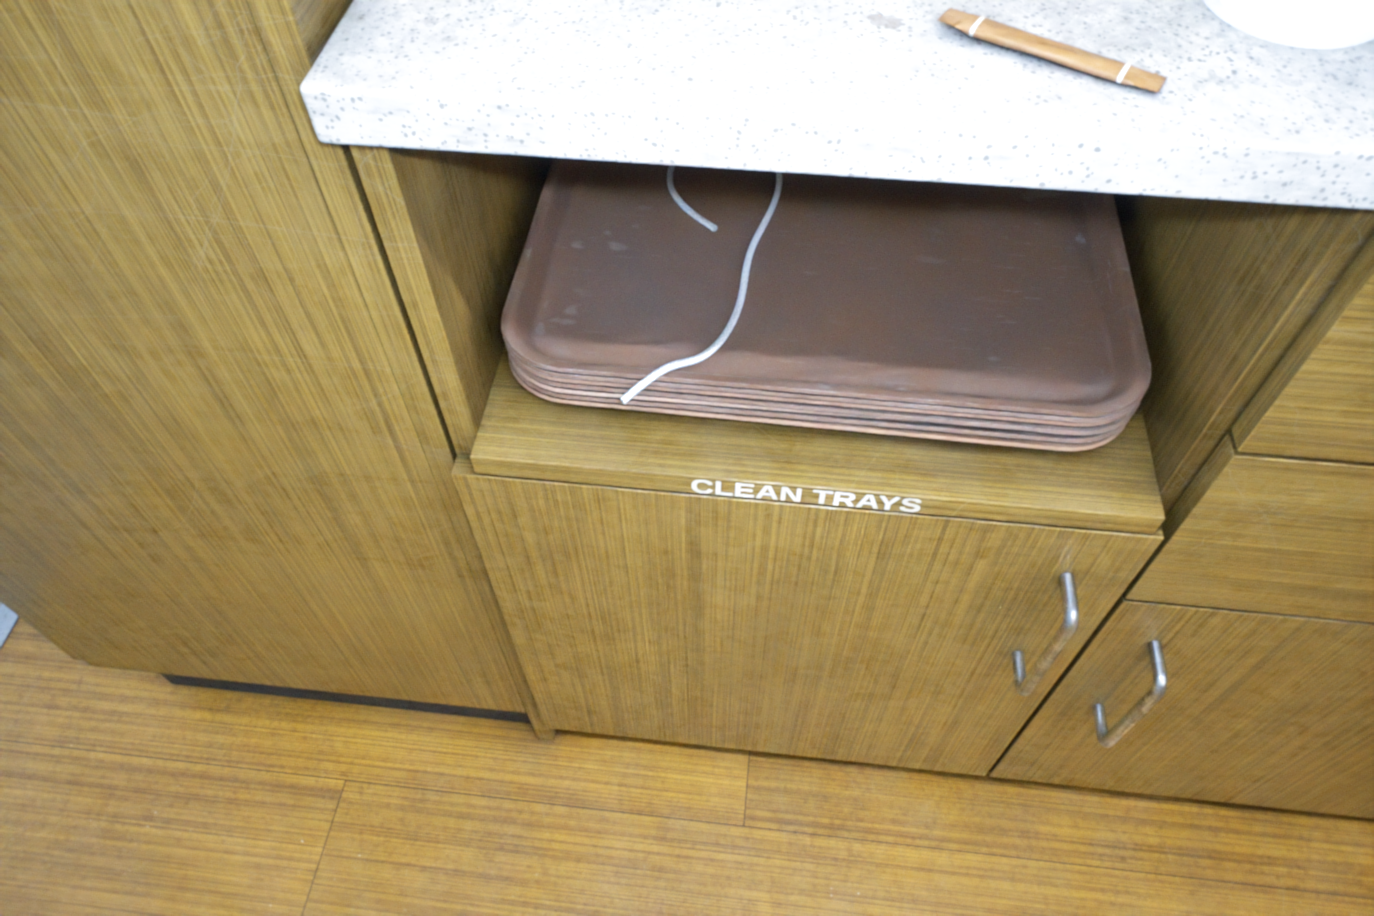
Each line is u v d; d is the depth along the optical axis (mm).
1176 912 1038
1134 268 700
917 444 646
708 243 713
